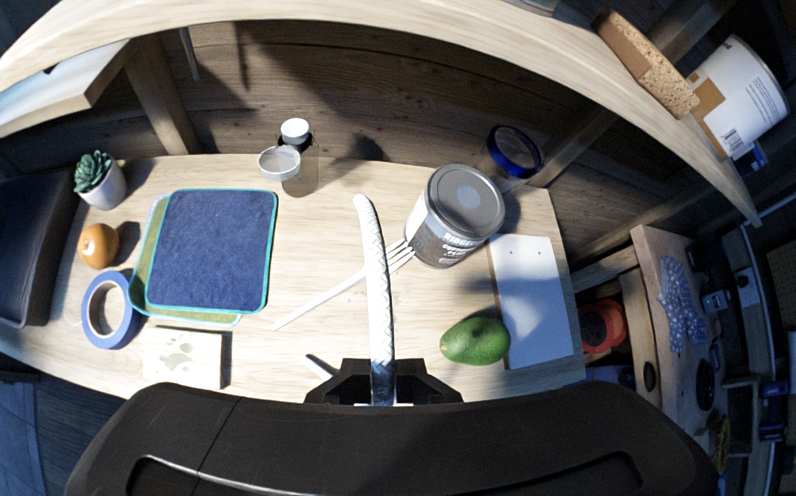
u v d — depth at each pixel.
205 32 0.223
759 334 0.529
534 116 0.423
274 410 0.077
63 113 0.119
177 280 0.300
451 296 0.413
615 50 0.149
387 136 0.467
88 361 0.216
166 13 0.058
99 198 0.255
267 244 0.359
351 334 0.355
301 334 0.337
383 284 0.132
